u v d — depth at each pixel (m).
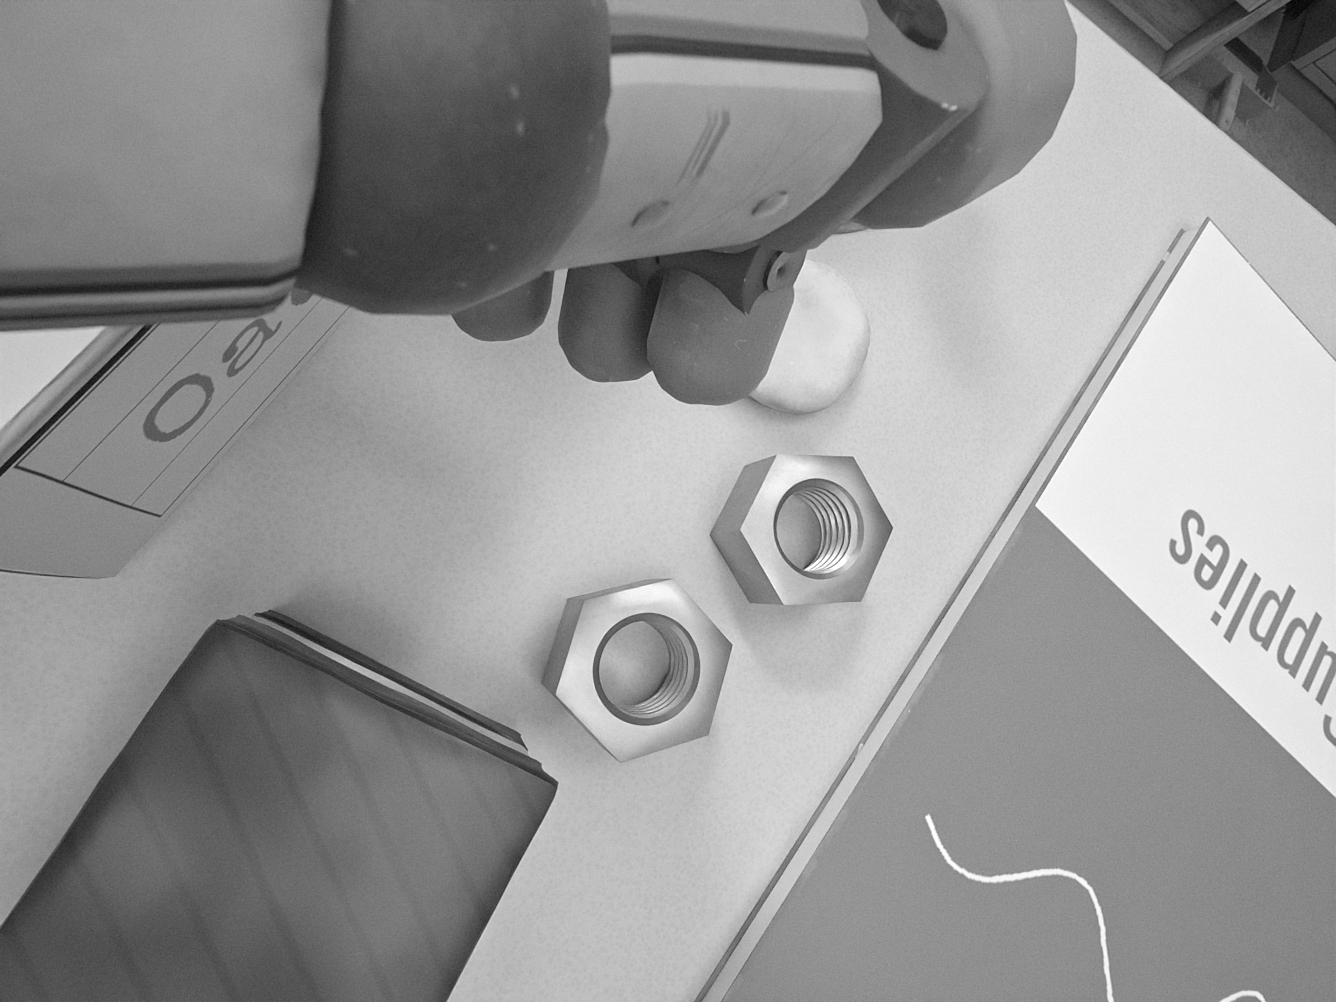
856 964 0.154
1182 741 0.186
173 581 0.132
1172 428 0.197
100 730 0.126
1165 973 0.177
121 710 0.128
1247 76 1.374
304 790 0.098
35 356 0.079
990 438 0.189
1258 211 0.229
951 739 0.167
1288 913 0.191
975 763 0.168
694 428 0.165
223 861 0.094
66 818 0.124
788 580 0.150
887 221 0.056
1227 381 0.205
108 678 0.127
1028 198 0.201
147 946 0.091
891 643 0.174
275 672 0.098
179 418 0.109
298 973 0.096
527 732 0.147
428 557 0.145
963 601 0.176
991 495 0.187
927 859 0.162
